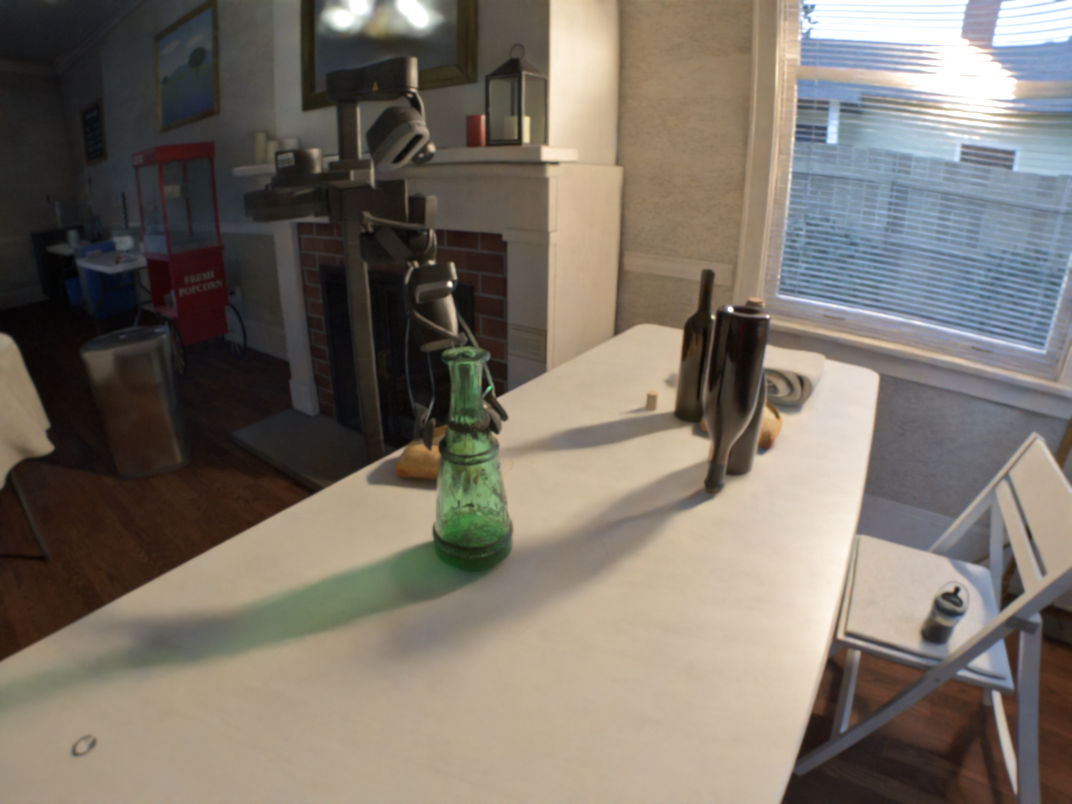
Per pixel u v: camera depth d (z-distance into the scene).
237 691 0.501
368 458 1.155
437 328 0.689
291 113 2.201
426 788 0.424
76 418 2.737
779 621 0.611
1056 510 0.759
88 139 5.227
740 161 1.698
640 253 1.999
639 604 0.650
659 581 0.688
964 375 1.472
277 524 0.781
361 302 1.033
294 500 2.120
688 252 1.907
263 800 0.393
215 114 3.339
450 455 0.648
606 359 1.477
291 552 0.723
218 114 3.359
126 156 4.593
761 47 1.514
